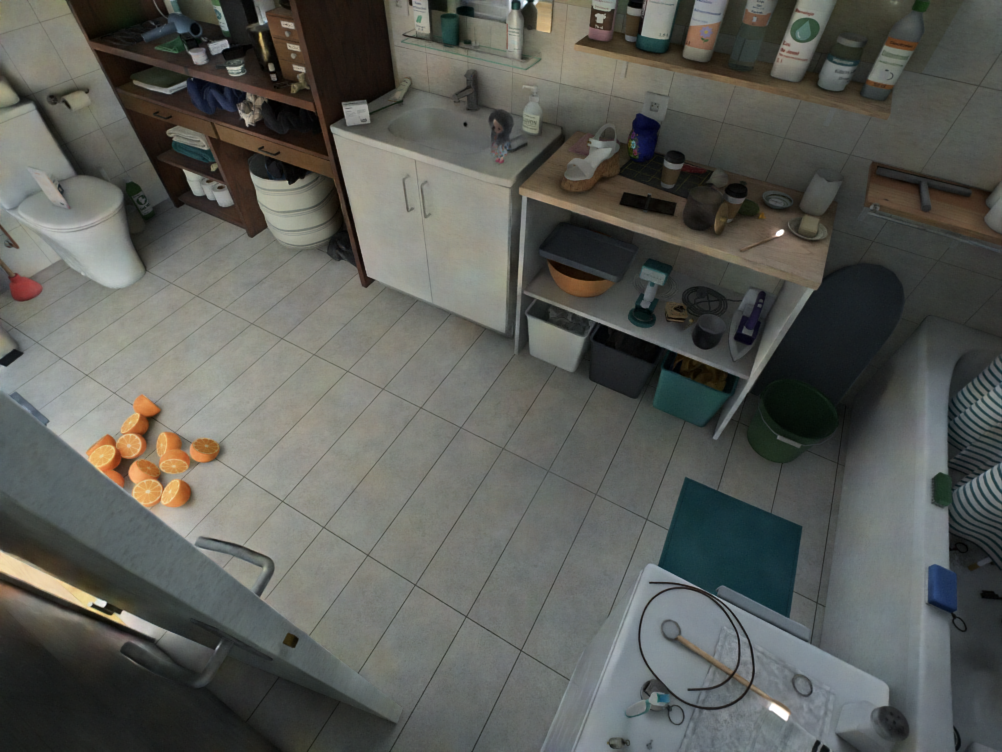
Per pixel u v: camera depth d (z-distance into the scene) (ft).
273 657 2.203
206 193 9.661
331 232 9.052
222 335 7.729
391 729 4.598
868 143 4.894
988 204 4.462
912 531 4.216
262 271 8.713
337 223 9.097
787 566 5.586
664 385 6.523
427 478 6.248
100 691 2.793
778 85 4.475
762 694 2.392
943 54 4.189
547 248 6.564
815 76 4.643
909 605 3.831
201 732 3.378
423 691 4.799
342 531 5.795
